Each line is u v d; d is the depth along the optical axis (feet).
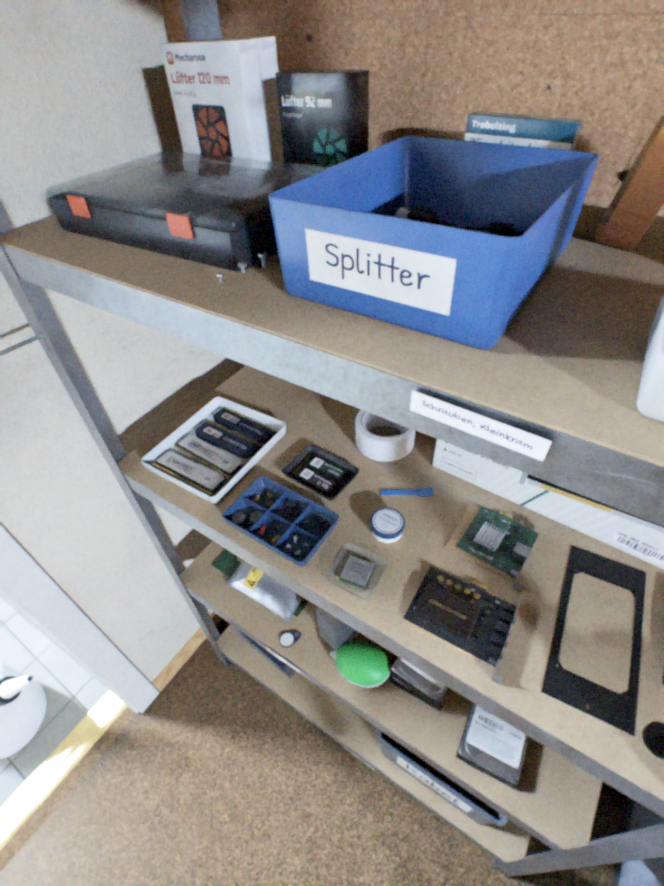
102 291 1.409
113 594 3.393
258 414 2.705
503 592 1.904
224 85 1.739
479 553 2.025
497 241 0.815
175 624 4.230
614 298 1.131
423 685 2.651
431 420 0.962
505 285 0.866
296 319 1.116
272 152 1.959
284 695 3.939
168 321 1.301
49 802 3.751
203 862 3.450
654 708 1.565
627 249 1.321
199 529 2.322
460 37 1.603
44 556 2.764
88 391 2.245
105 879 3.391
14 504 2.480
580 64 1.470
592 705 1.580
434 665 1.718
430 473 2.395
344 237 0.989
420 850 3.452
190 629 4.483
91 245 1.544
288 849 3.490
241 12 1.968
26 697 4.022
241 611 3.200
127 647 3.759
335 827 3.577
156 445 2.636
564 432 0.803
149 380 2.950
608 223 1.292
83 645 3.261
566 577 1.934
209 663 4.539
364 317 1.109
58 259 1.469
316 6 1.794
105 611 3.386
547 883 3.278
